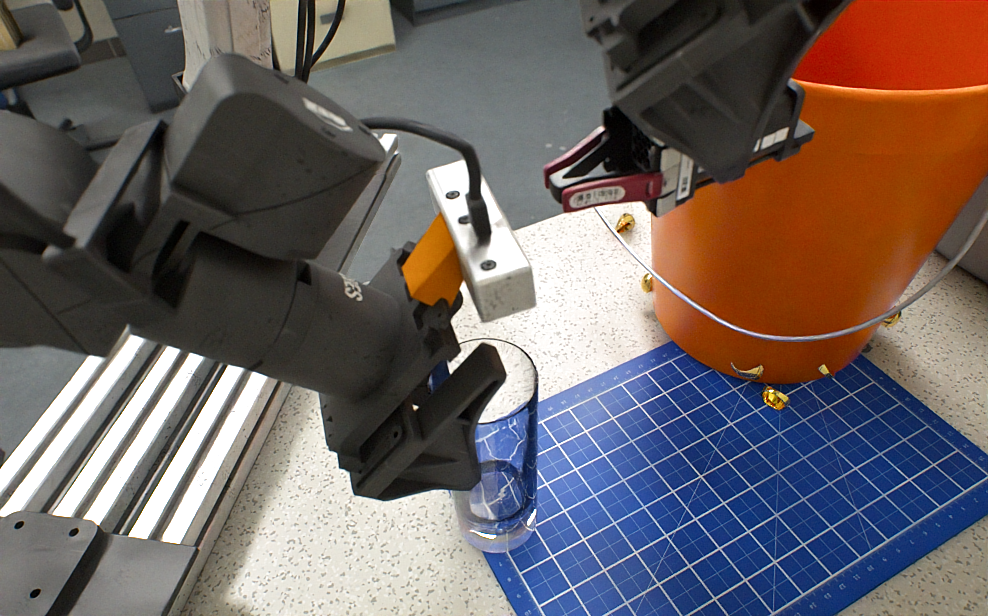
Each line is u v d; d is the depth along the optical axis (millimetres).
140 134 257
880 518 475
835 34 552
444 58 2751
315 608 457
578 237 717
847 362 555
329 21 2620
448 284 316
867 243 428
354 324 309
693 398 558
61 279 224
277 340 290
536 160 2185
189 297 264
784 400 526
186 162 239
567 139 2264
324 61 2726
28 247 216
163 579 428
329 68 2749
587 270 680
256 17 464
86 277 215
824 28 220
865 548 461
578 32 2855
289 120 241
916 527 469
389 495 350
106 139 2203
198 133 235
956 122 349
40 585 420
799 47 229
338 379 314
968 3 482
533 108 2423
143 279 241
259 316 282
